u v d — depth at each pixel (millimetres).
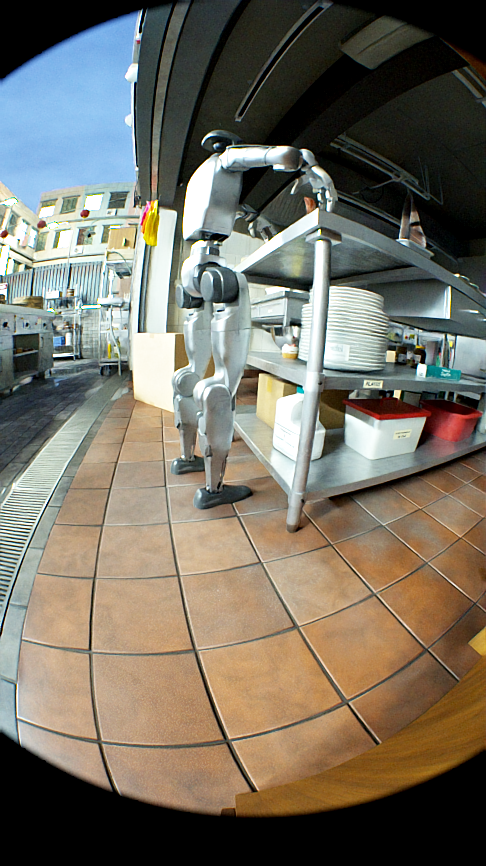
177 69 412
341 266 863
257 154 453
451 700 112
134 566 516
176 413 932
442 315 691
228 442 769
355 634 366
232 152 492
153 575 503
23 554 422
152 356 1758
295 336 1036
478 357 2307
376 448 863
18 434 1083
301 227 517
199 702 217
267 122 1303
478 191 1376
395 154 1408
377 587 488
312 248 713
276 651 341
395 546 624
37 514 586
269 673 291
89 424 1370
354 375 658
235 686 260
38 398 1793
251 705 221
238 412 1831
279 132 1317
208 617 413
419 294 768
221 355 696
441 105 533
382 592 469
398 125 985
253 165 500
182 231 2528
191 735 145
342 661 306
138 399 1954
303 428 621
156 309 2552
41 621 273
